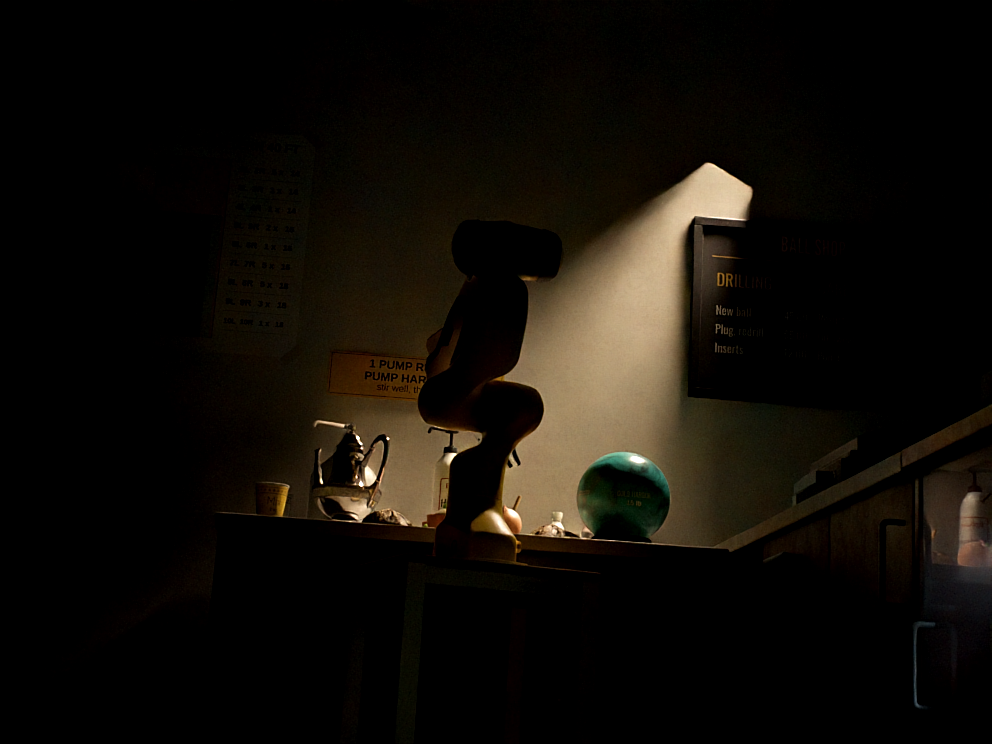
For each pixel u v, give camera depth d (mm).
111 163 3953
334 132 4015
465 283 3056
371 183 3989
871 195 4079
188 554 3733
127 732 3625
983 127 4149
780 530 2990
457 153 4025
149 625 3686
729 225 4016
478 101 4063
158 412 3809
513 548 2836
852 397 3936
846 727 2507
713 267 3993
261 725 3081
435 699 3117
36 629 3666
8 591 3682
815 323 3976
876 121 4131
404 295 3924
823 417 3925
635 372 3918
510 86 4080
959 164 4118
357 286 3921
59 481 3752
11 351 3819
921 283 4023
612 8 4154
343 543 3178
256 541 3167
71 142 3959
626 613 3185
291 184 3971
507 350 2873
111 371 3825
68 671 3648
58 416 3789
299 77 4044
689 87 4115
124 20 4048
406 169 4004
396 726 2615
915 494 2253
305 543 3173
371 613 3149
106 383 3817
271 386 3844
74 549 3716
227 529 3160
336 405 3845
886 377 3955
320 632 3132
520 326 2859
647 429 3886
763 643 3120
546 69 4099
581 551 3186
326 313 3898
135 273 3887
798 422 3917
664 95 4105
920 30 4205
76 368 3821
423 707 3112
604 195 4026
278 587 3148
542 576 2792
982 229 4078
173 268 3896
